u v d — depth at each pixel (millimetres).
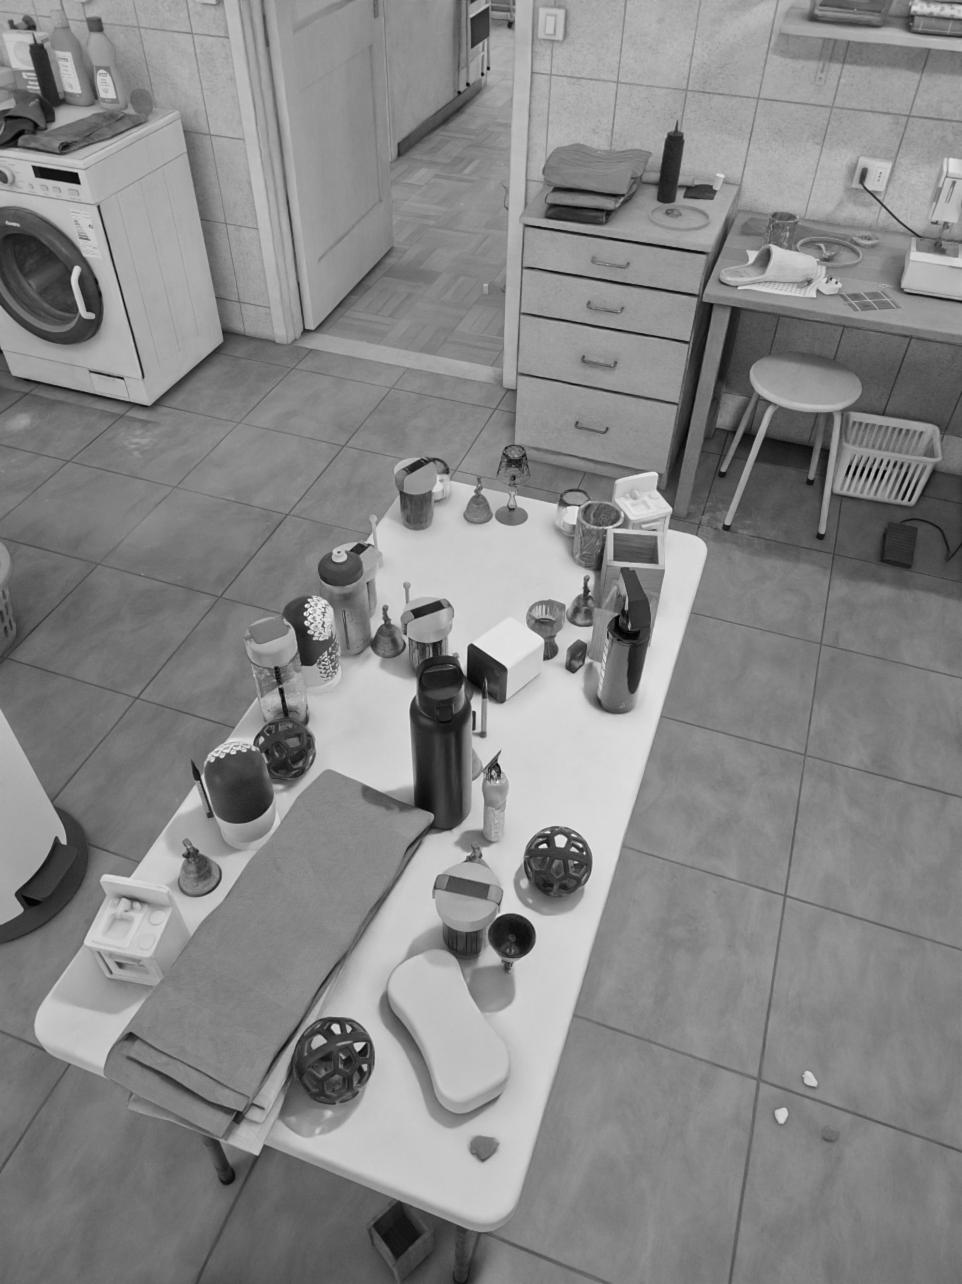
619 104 2765
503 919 1104
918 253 2411
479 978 1141
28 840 1913
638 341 2752
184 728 2359
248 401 3446
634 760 1378
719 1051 1813
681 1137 1704
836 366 2762
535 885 1186
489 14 5805
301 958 1086
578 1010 1867
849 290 2462
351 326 3864
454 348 3745
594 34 2666
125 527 2921
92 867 2078
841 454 2998
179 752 2306
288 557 2830
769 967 1935
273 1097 1011
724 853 2125
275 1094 1013
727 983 1910
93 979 1134
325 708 1441
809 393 2652
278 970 1074
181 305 3402
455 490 1839
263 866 1170
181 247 3318
